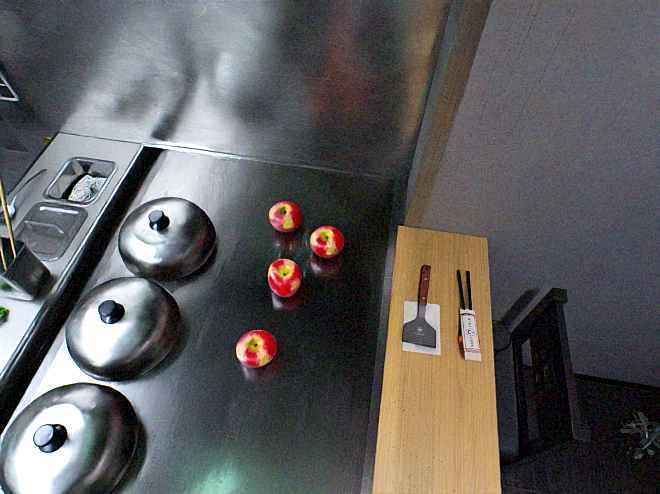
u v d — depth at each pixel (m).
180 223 1.043
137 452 0.825
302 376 0.914
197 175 1.245
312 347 0.952
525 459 1.117
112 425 0.790
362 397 0.891
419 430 0.852
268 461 0.820
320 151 1.212
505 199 1.006
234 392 0.893
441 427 0.856
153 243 1.009
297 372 0.919
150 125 1.242
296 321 0.987
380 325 0.978
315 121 1.128
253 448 0.832
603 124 0.804
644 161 0.855
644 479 1.573
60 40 1.058
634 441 1.647
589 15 0.657
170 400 0.881
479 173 0.954
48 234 1.111
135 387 0.895
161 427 0.851
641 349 1.482
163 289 0.982
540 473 1.579
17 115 1.303
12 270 0.917
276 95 1.082
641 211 0.965
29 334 0.947
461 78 0.773
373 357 0.941
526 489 1.549
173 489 0.791
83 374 0.909
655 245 1.047
